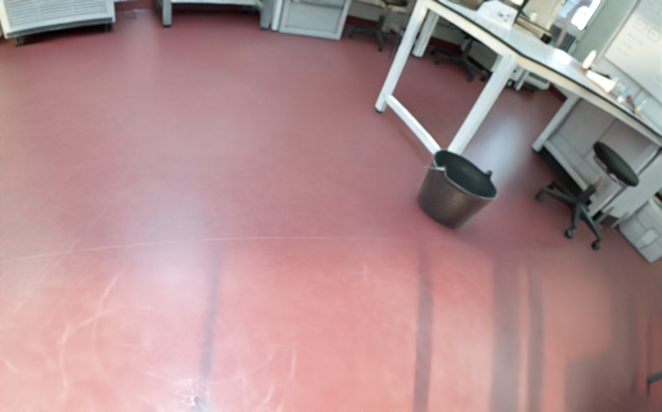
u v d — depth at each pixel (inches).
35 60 77.28
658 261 53.71
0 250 48.54
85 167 55.27
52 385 40.57
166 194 52.05
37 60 77.17
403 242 48.87
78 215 50.65
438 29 91.14
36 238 49.13
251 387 40.13
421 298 44.82
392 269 46.69
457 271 47.00
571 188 59.96
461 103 73.85
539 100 89.23
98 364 41.43
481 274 46.99
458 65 90.67
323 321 43.27
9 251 48.38
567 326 43.56
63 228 49.70
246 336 42.52
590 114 46.41
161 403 39.60
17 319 43.97
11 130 61.62
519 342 42.24
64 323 43.56
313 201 51.75
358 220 50.37
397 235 49.41
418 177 55.97
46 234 49.36
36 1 70.91
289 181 53.56
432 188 47.41
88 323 43.49
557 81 30.04
